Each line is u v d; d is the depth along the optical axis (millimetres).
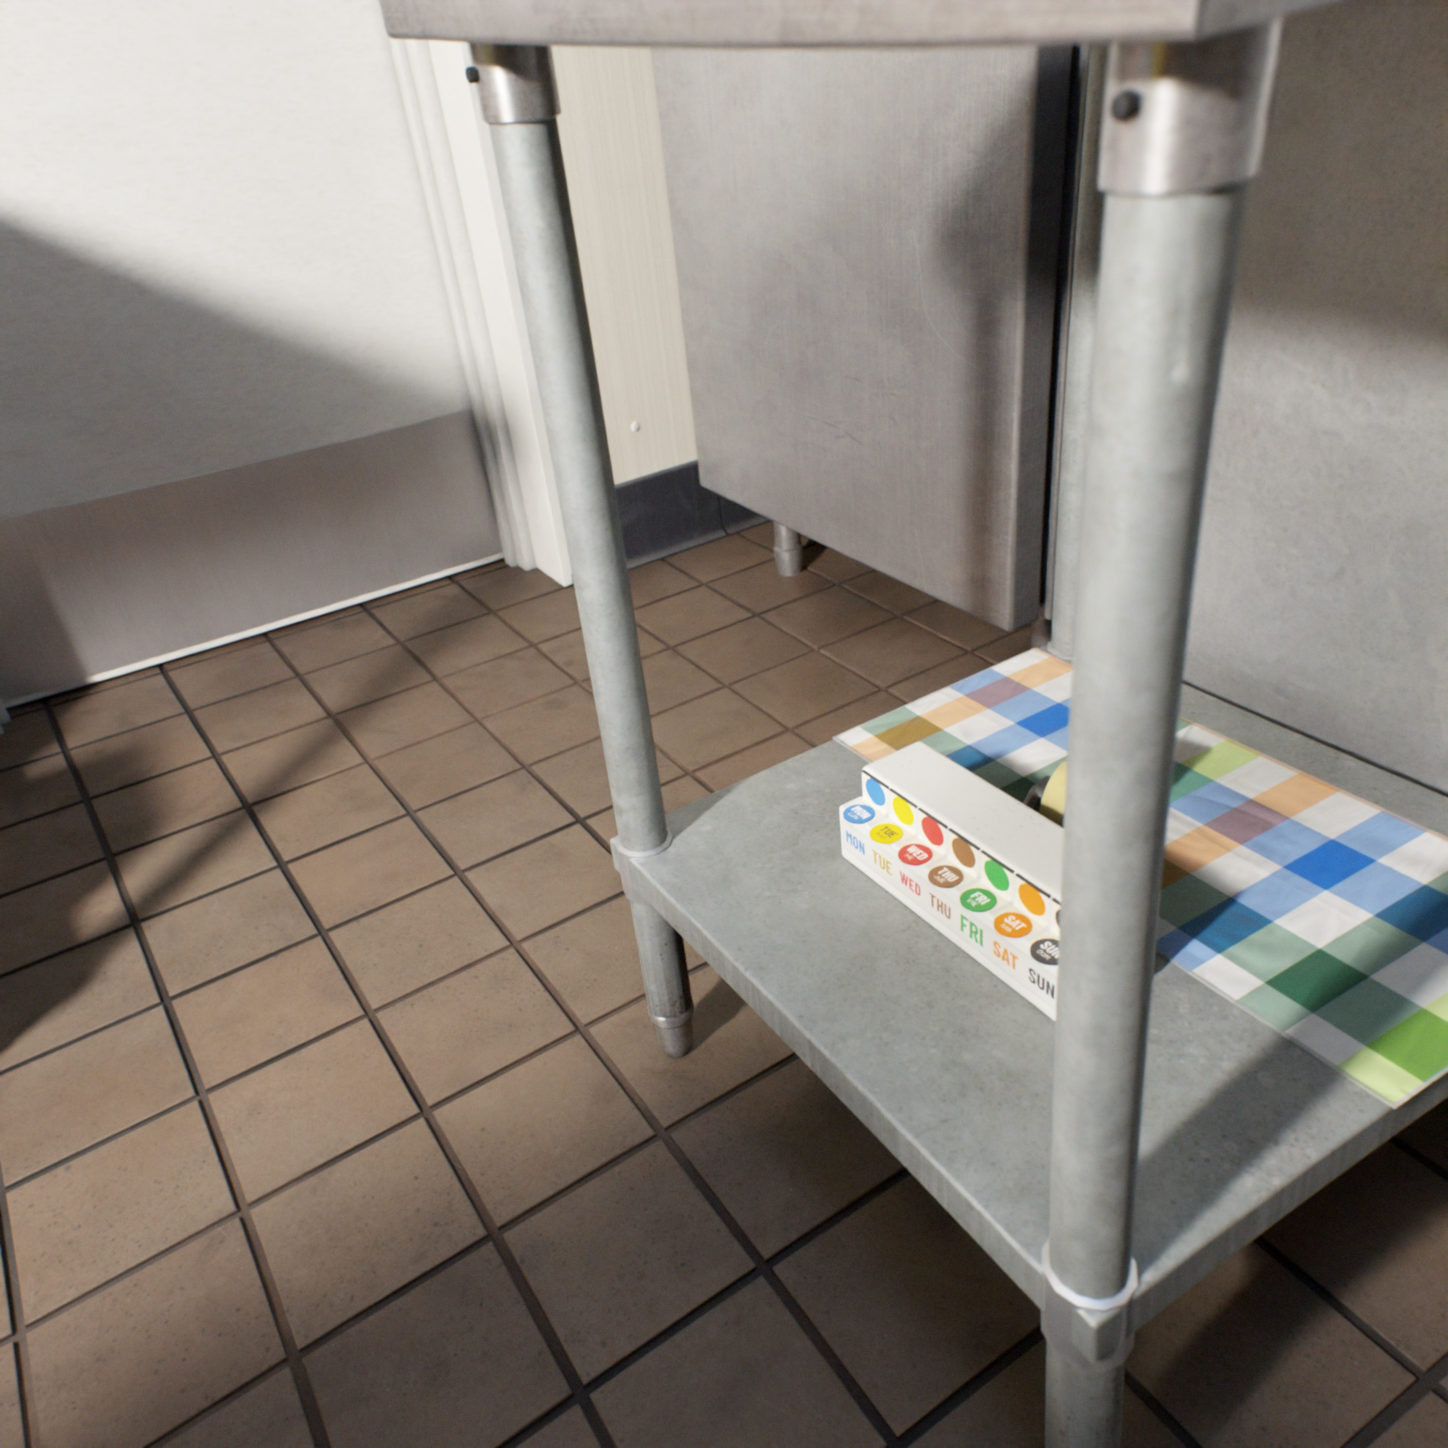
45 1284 1042
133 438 1824
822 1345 925
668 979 1103
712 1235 1003
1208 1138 748
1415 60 883
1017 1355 907
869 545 1630
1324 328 989
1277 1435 851
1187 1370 887
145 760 1730
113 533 1857
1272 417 1050
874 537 1614
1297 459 1045
